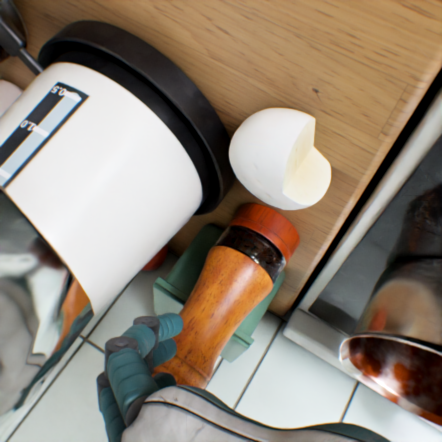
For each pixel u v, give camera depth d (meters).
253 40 0.235
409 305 0.285
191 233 0.497
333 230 0.336
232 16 0.230
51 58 0.328
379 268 0.350
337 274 0.396
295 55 0.227
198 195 0.328
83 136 0.264
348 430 0.132
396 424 0.498
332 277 0.407
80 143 0.263
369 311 0.314
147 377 0.176
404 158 0.250
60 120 0.265
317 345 0.492
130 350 0.195
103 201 0.266
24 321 0.056
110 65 0.284
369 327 0.299
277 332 0.542
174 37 0.266
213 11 0.234
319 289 0.445
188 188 0.310
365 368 0.364
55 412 0.485
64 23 0.316
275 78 0.247
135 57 0.274
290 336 0.517
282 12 0.212
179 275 0.412
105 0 0.274
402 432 0.494
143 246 0.296
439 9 0.173
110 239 0.272
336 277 0.401
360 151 0.255
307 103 0.249
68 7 0.299
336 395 0.509
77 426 0.480
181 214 0.319
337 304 0.445
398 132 0.233
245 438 0.137
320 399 0.506
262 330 0.540
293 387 0.511
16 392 0.066
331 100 0.237
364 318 0.314
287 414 0.497
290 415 0.497
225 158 0.315
